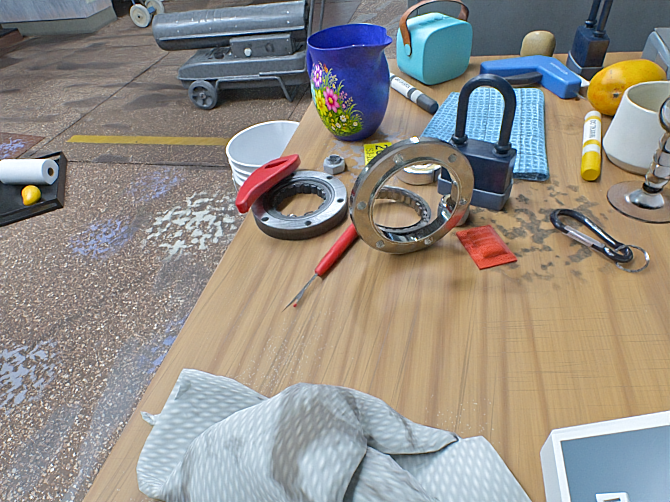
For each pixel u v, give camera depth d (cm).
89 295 150.4
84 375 125.9
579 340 30.7
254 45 233.5
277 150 160.7
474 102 55.7
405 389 29.4
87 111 275.1
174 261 158.8
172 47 249.3
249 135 153.0
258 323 35.0
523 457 25.4
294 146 55.9
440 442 25.5
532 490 24.1
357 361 31.4
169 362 33.1
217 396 27.6
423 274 37.0
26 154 238.6
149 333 134.9
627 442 19.5
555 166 46.5
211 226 172.0
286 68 236.6
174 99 274.1
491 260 36.8
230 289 38.2
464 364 30.3
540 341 31.0
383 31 49.7
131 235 173.4
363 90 48.7
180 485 24.4
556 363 29.6
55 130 258.5
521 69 61.1
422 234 38.1
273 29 231.0
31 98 304.2
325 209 42.7
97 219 184.3
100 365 127.9
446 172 42.8
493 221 41.0
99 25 429.7
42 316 145.4
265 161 162.2
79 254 168.0
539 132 48.8
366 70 47.6
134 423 29.7
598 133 47.4
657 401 27.0
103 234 175.9
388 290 36.1
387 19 350.6
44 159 206.2
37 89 317.0
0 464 108.7
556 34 72.8
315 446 20.7
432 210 43.2
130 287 151.2
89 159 226.0
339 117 51.2
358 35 52.8
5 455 110.4
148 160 218.2
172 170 208.2
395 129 56.3
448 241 39.7
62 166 215.7
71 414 117.0
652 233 37.6
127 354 129.8
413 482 20.8
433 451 25.2
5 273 164.3
